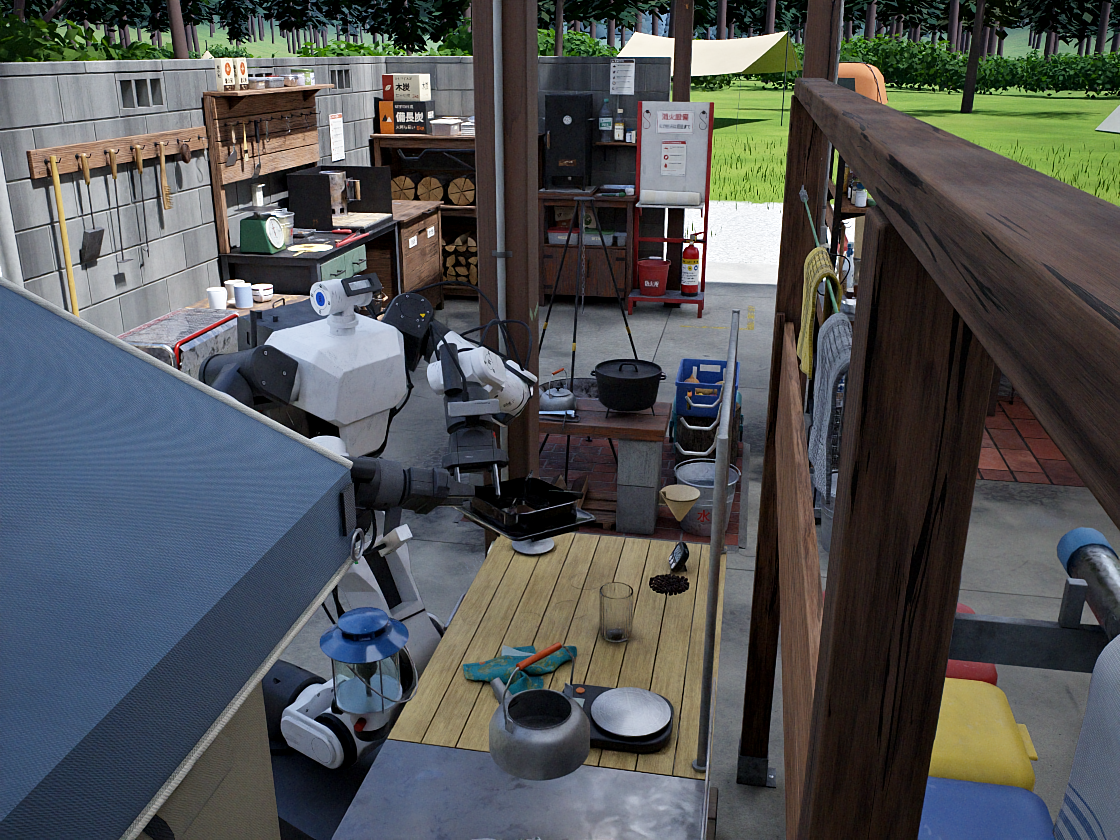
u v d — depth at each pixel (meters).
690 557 2.297
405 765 1.625
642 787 1.577
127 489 0.733
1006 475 4.632
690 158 7.245
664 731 1.675
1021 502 4.361
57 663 0.574
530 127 2.225
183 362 4.190
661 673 1.868
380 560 2.230
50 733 0.532
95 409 0.800
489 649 1.942
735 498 4.370
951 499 0.575
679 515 2.214
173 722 0.629
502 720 1.440
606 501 4.255
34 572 0.626
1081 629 0.619
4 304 0.870
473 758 1.642
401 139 7.436
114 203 4.536
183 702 0.639
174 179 4.996
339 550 0.879
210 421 0.856
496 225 2.278
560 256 7.503
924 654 0.610
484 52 2.155
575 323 4.378
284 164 5.992
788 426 1.737
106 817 0.564
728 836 2.499
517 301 2.329
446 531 4.090
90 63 4.300
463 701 1.786
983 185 0.405
